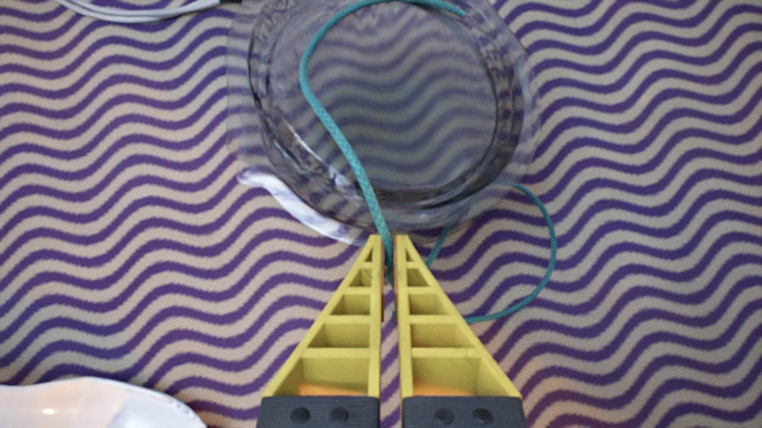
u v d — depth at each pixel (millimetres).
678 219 339
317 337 155
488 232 336
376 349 148
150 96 351
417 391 155
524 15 364
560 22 363
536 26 362
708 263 334
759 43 361
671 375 321
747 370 322
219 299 327
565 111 351
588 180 343
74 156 343
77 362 320
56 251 332
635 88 355
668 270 333
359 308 173
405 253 186
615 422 316
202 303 327
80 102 350
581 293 330
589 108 352
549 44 360
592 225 338
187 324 325
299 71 216
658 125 350
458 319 158
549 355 323
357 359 147
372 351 148
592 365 322
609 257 334
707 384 321
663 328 326
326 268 331
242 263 332
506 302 328
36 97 350
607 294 330
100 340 322
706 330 326
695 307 329
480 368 148
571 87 355
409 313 174
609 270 333
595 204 340
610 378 321
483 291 330
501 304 328
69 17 361
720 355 324
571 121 350
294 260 332
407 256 189
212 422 314
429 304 171
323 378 152
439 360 147
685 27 363
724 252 335
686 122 351
